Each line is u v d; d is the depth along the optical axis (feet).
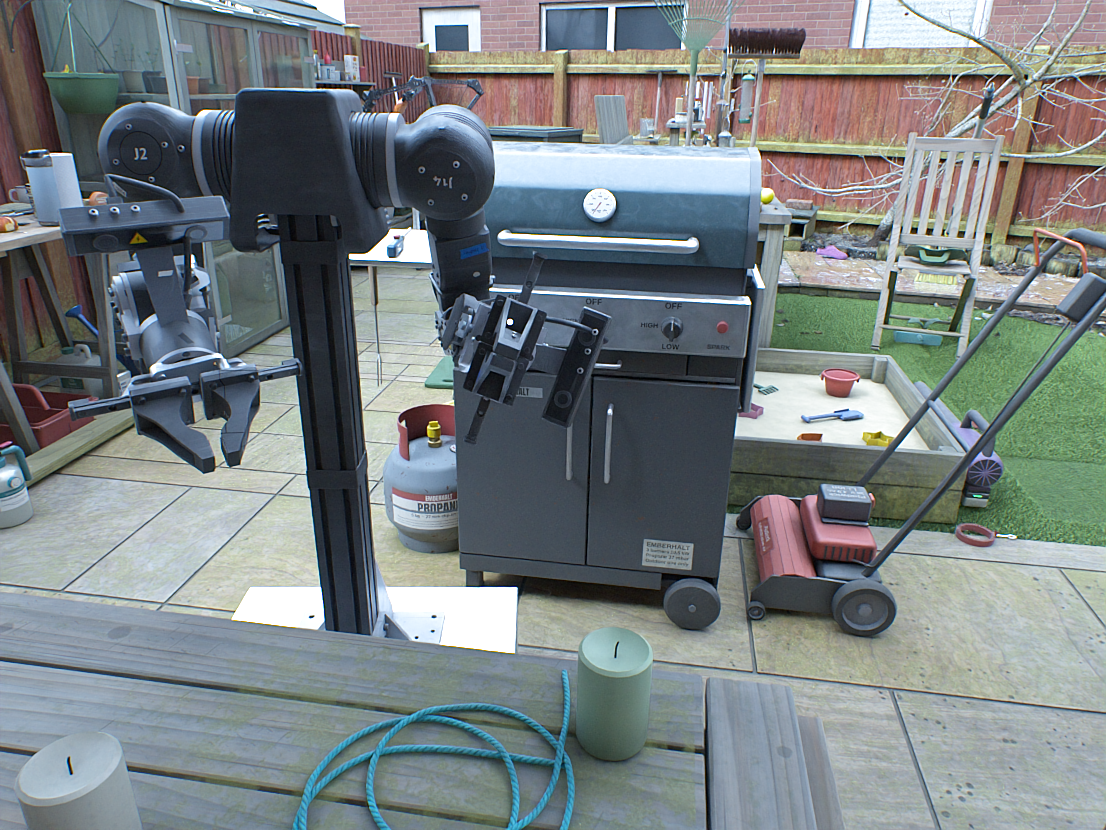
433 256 3.013
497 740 2.119
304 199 2.634
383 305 15.817
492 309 2.140
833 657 6.081
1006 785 4.968
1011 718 5.509
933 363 12.968
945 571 7.209
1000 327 15.043
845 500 6.645
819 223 23.184
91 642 2.469
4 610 2.612
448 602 4.123
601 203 5.348
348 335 2.994
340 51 20.400
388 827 1.846
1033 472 9.282
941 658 6.089
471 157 2.609
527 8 29.437
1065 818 4.746
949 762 5.134
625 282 5.554
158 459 9.125
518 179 5.507
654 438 5.864
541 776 2.015
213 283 11.742
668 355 5.629
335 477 3.133
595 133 25.499
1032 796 4.892
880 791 4.910
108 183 2.117
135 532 7.651
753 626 6.422
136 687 2.290
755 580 7.028
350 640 2.499
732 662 6.004
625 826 1.876
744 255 5.306
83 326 12.123
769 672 5.911
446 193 2.681
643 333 5.484
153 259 2.129
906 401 9.604
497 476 6.196
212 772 2.010
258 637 2.505
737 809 1.929
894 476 7.915
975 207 13.421
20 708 2.205
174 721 2.170
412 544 7.384
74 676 2.328
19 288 10.111
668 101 24.065
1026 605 6.746
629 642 2.082
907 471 7.874
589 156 5.582
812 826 1.887
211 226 2.161
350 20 33.208
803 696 5.680
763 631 6.364
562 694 2.289
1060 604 6.767
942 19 23.753
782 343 13.952
